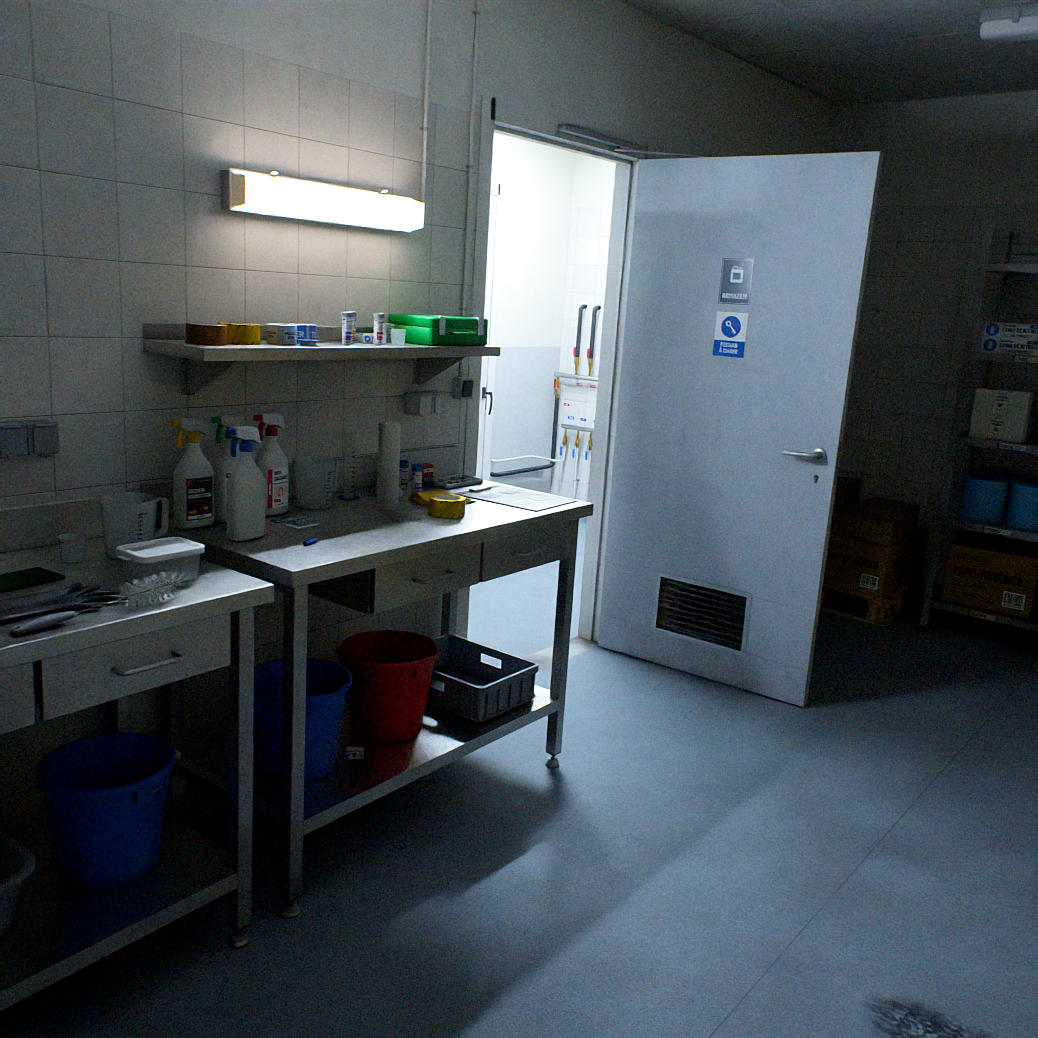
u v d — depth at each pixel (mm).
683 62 4179
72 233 2310
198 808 2899
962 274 5182
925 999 2338
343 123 2856
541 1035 2141
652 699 3943
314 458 2998
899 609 5241
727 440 3970
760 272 3794
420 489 3131
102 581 2136
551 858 2797
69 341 2350
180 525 2509
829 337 3677
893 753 3608
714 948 2461
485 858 2777
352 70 2847
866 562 5079
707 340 3960
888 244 5385
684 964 2395
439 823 2941
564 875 2721
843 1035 2205
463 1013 2190
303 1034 2104
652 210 4020
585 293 6606
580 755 3427
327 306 2930
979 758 3617
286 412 2884
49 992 2188
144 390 2521
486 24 3233
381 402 3174
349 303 2994
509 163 6033
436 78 3105
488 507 2995
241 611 2169
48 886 2218
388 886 2623
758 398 3870
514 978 2308
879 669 4441
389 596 2530
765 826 3045
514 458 6542
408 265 3156
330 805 2516
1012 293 5054
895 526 4967
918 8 3671
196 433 2498
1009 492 4826
